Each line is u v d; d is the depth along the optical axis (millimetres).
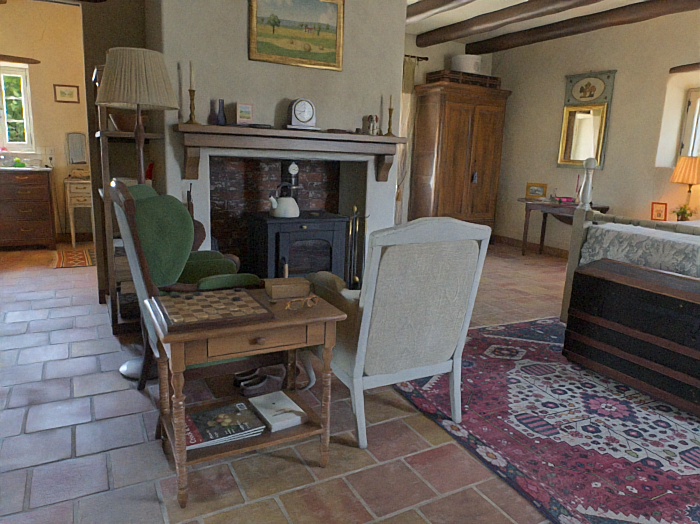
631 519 1649
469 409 2352
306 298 1796
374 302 1872
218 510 1632
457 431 2157
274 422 1803
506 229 7071
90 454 1895
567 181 6131
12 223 5230
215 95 3081
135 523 1554
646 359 2523
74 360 2712
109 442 1976
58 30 5489
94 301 3747
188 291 1937
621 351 2637
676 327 2385
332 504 1684
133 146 3593
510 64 6798
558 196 6263
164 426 1824
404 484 1803
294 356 2093
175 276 1883
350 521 1609
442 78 6209
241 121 3091
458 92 6206
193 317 1569
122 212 1875
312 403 2364
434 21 5757
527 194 6243
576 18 5290
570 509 1690
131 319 3175
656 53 5076
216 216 3681
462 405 2388
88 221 6031
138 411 2220
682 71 4860
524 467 1918
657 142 5148
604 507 1705
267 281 1909
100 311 3529
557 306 4133
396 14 3557
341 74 3451
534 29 5790
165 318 1553
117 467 1825
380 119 3669
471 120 6407
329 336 1755
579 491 1786
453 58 6469
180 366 1519
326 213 3597
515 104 6771
